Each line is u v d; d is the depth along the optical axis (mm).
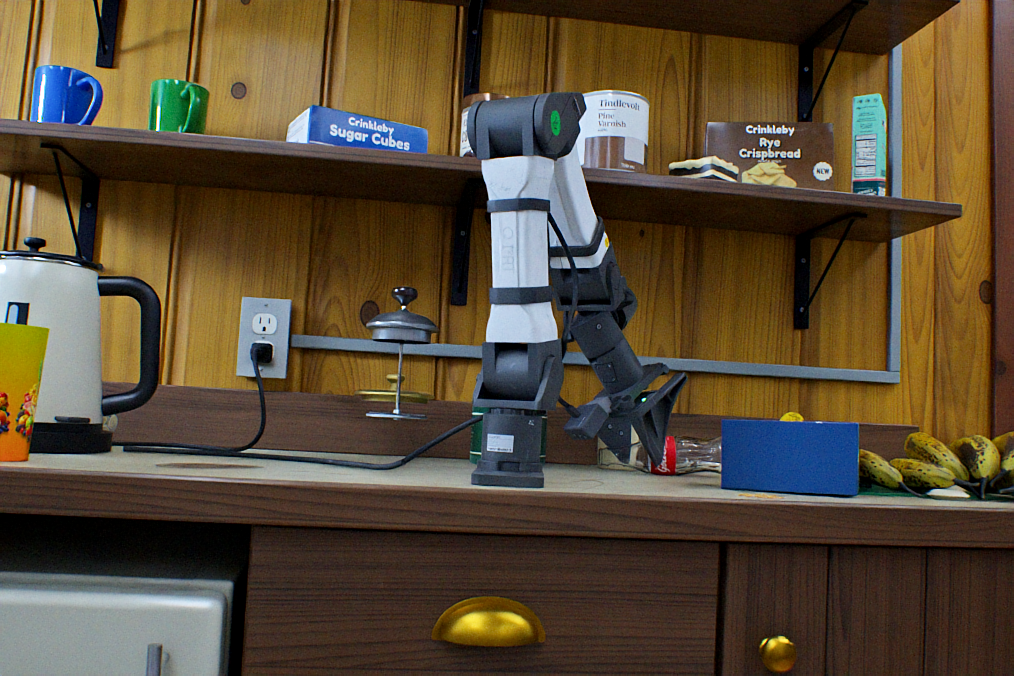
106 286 1057
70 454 971
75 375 1001
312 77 1383
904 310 1484
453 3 1410
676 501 836
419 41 1410
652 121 1451
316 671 802
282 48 1380
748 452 978
